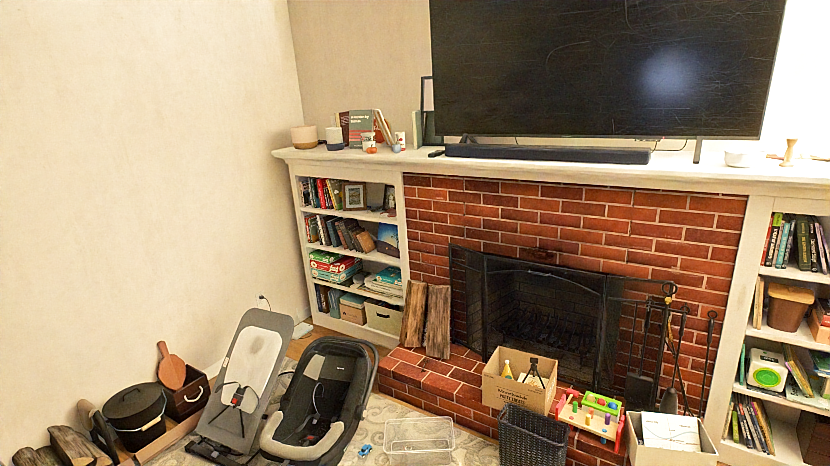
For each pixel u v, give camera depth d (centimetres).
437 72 230.1
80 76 202.6
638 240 190.6
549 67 198.9
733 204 167.6
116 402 223.1
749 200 162.7
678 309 190.4
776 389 179.6
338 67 287.0
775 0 151.7
